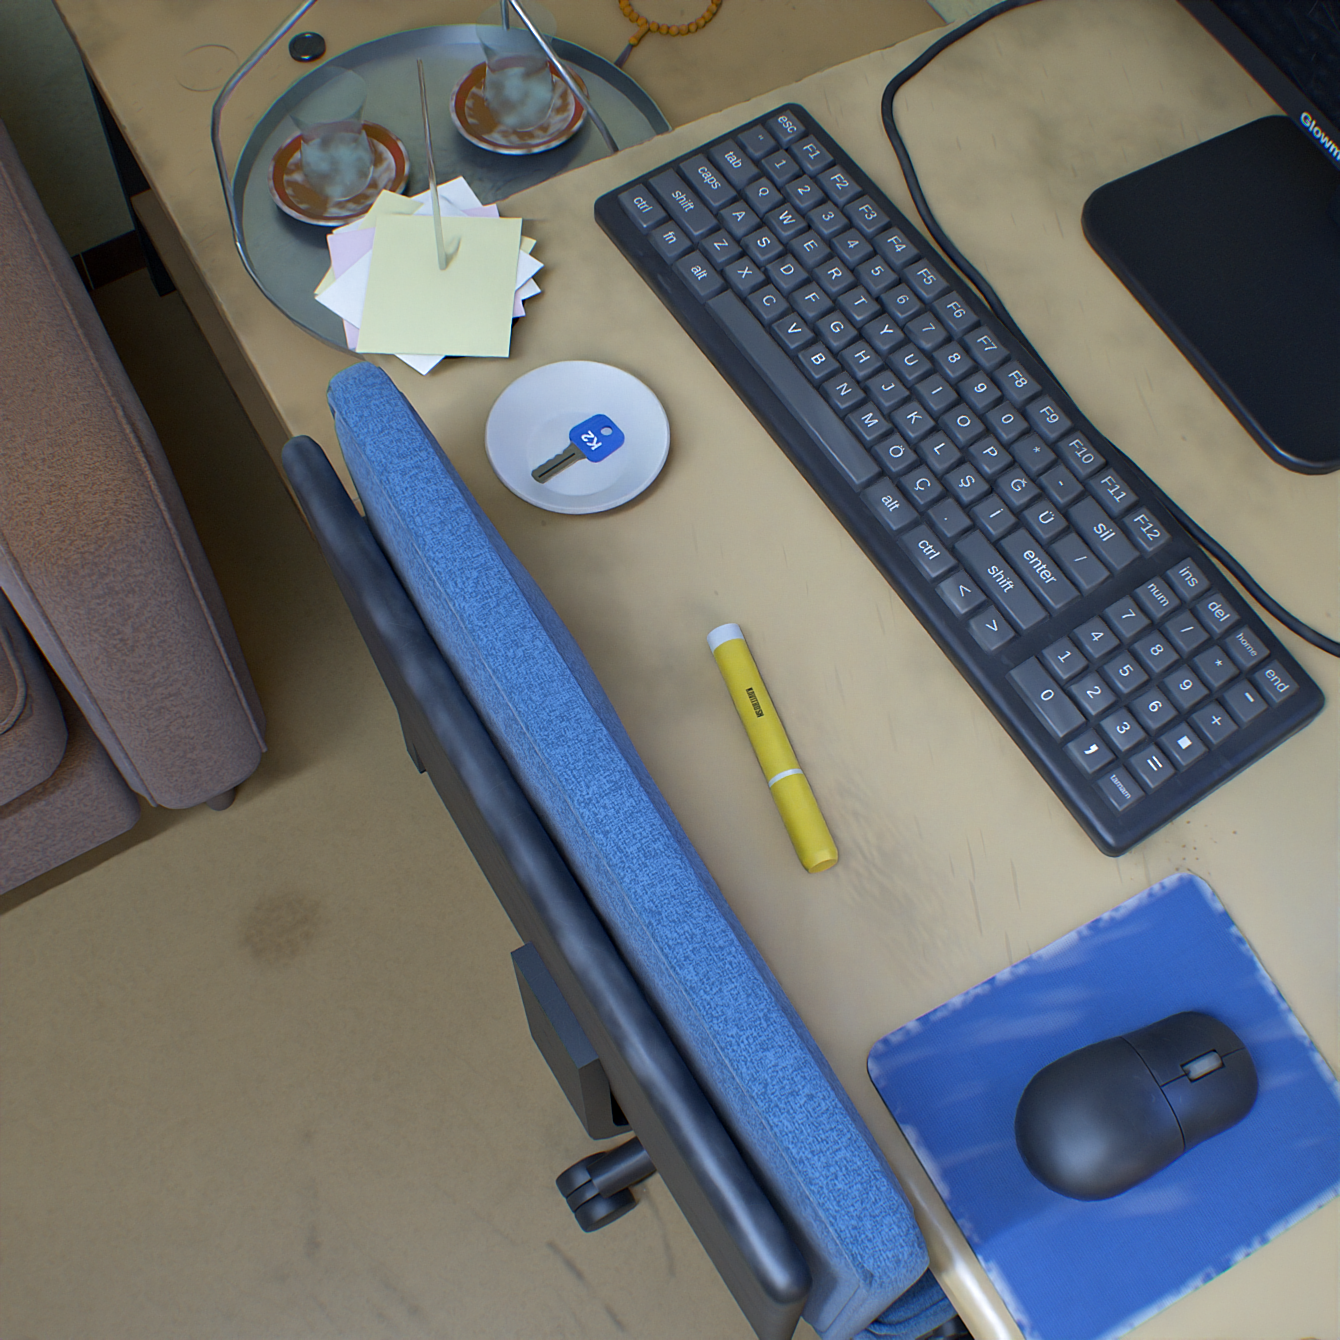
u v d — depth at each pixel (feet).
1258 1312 2.315
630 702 2.689
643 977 2.138
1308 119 2.723
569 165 4.214
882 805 2.633
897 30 4.493
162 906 5.047
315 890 5.095
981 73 3.318
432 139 4.236
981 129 3.250
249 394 5.225
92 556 3.489
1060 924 2.561
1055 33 3.381
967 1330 4.438
